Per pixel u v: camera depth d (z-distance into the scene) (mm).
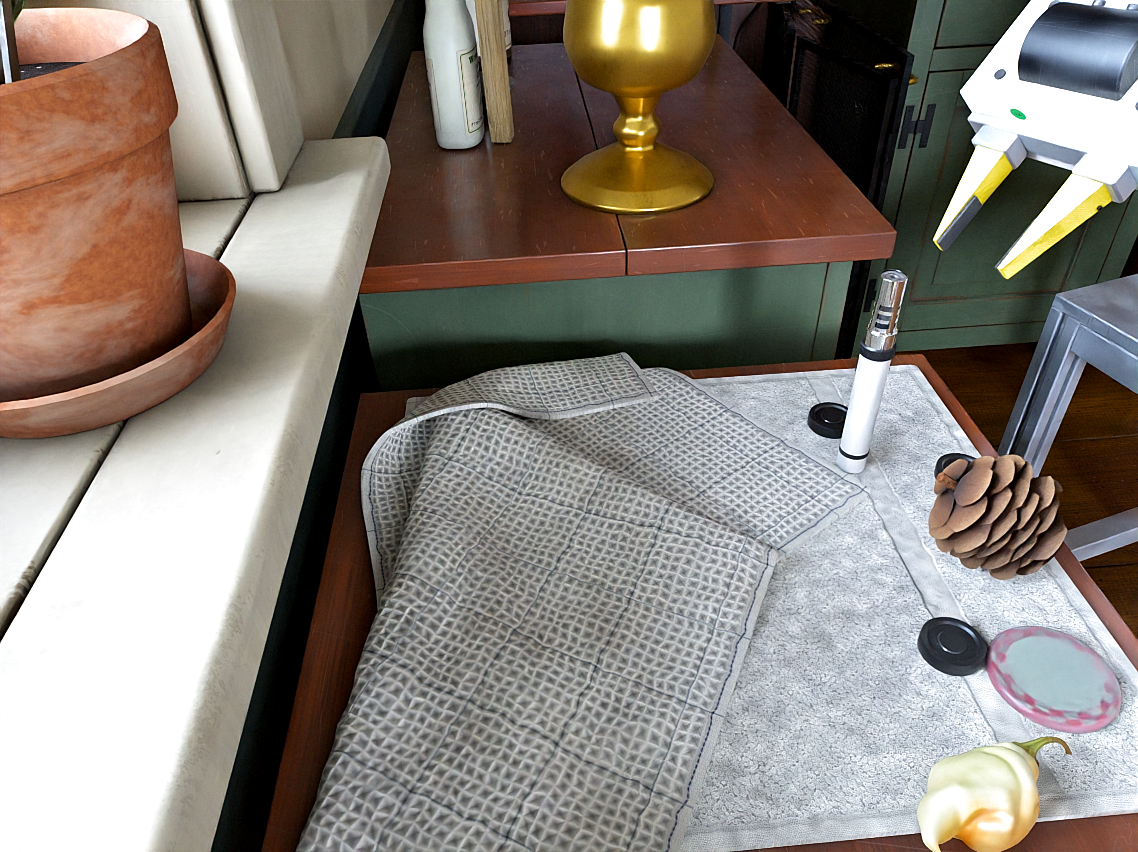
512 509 487
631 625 419
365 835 334
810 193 656
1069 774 352
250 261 414
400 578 427
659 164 648
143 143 274
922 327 1699
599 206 641
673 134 775
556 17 1649
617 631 415
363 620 436
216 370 337
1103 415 1684
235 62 438
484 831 333
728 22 1670
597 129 794
